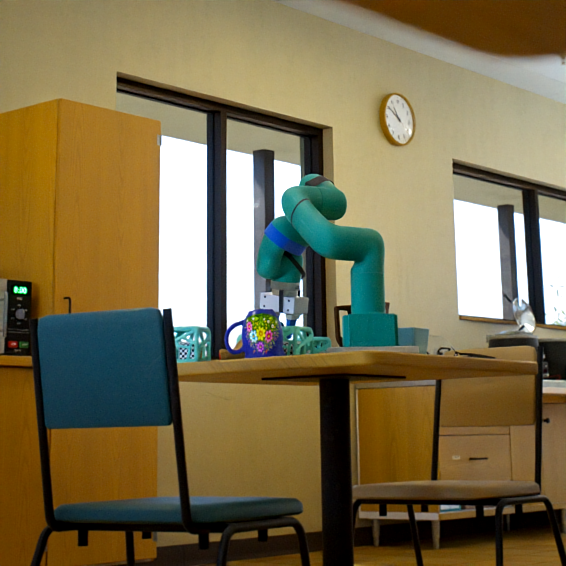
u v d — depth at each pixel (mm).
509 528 8439
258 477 6922
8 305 5286
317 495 7249
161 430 6464
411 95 8619
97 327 2683
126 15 6773
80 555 5247
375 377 3309
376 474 7431
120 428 5516
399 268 8189
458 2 499
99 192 5653
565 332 9600
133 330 2641
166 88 6999
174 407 2587
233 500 2774
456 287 8631
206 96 7175
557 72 9317
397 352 2952
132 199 5792
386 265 8092
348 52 8175
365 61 8295
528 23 526
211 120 7330
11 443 5090
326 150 7921
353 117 8098
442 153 8779
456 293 8618
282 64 7664
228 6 7390
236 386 6915
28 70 6221
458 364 3138
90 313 2696
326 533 3260
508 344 8238
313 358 2959
